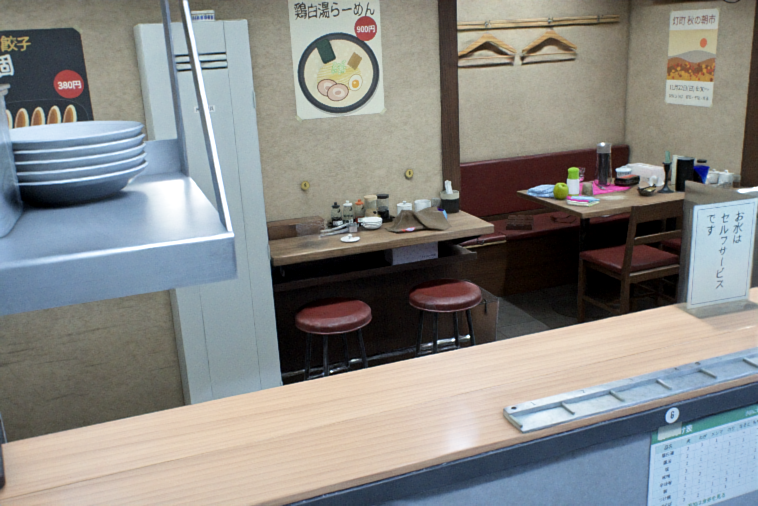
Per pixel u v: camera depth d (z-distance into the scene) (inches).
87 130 24.60
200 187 110.54
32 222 20.09
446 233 129.63
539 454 36.99
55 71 115.57
